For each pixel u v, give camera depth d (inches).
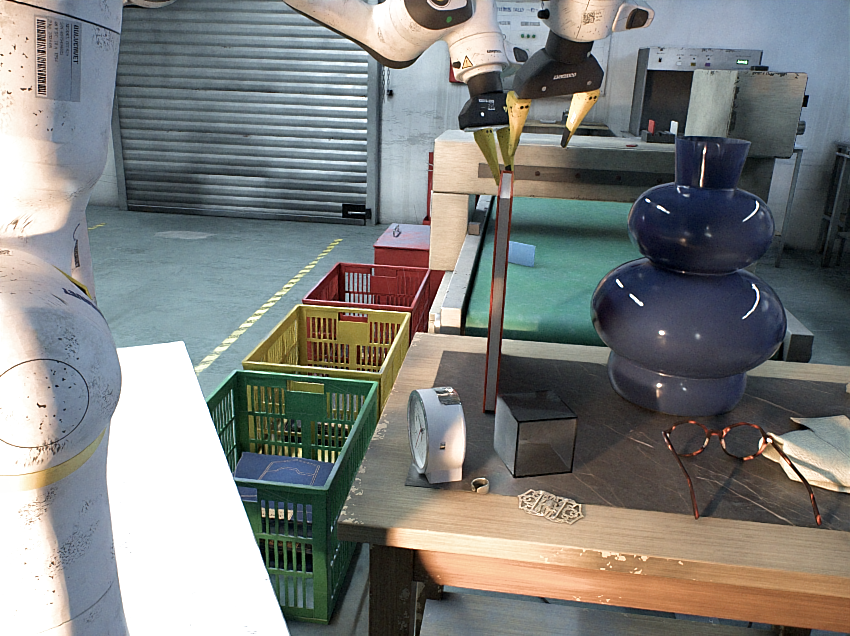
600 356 49.69
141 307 145.28
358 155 219.04
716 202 38.11
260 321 140.00
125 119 225.73
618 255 76.93
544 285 65.39
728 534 30.99
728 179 38.97
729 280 39.72
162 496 34.48
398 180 223.24
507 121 45.49
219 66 216.95
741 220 37.73
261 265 177.60
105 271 168.14
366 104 214.30
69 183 17.14
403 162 221.26
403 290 135.42
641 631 54.28
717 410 41.18
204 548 30.96
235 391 83.22
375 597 33.38
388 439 37.75
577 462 36.14
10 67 15.02
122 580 28.91
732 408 42.08
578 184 79.64
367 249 196.33
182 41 216.36
